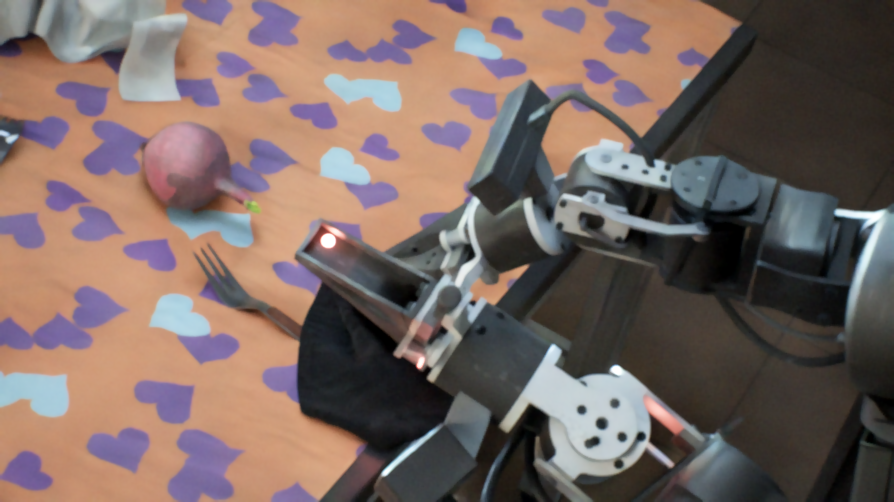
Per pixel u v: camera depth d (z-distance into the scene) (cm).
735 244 154.2
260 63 198.9
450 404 170.5
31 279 170.1
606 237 155.0
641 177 153.8
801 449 283.5
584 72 210.3
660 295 300.8
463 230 160.0
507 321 123.2
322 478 161.3
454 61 206.5
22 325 166.0
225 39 200.4
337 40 204.5
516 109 156.8
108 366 164.9
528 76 207.5
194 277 174.6
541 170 156.5
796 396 291.3
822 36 363.0
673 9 222.8
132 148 185.3
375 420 165.5
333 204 186.0
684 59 216.2
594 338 247.6
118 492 155.6
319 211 184.8
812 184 329.7
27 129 183.7
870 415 116.4
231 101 193.5
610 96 208.2
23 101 186.6
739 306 303.1
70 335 166.4
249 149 188.9
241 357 169.1
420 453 119.7
